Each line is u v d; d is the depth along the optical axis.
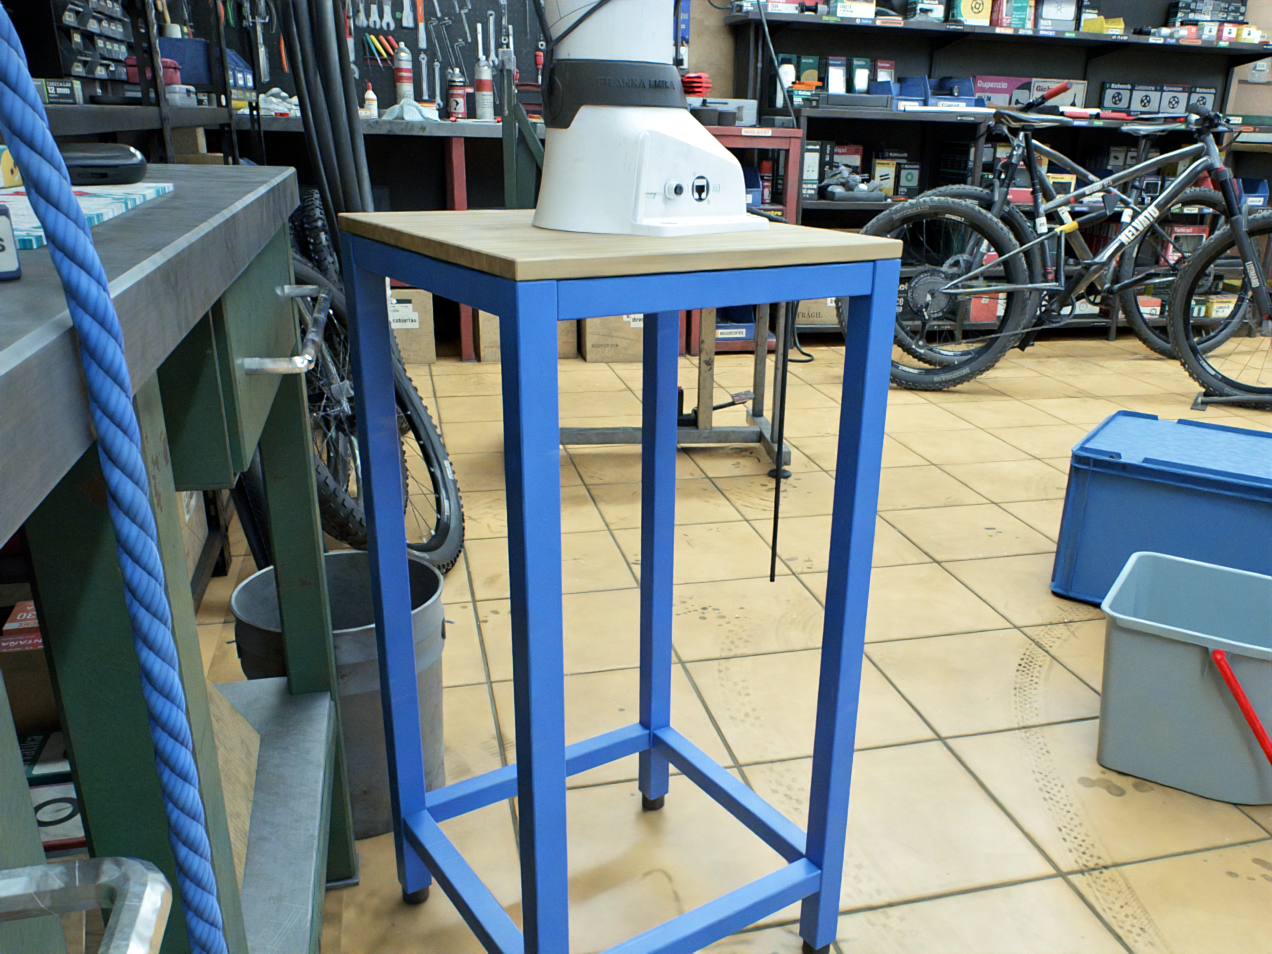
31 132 0.278
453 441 3.169
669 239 0.903
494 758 1.616
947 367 3.947
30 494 0.257
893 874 1.395
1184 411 3.811
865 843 1.454
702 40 4.579
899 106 4.491
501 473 2.901
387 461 1.107
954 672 1.921
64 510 0.421
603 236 0.909
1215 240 3.763
